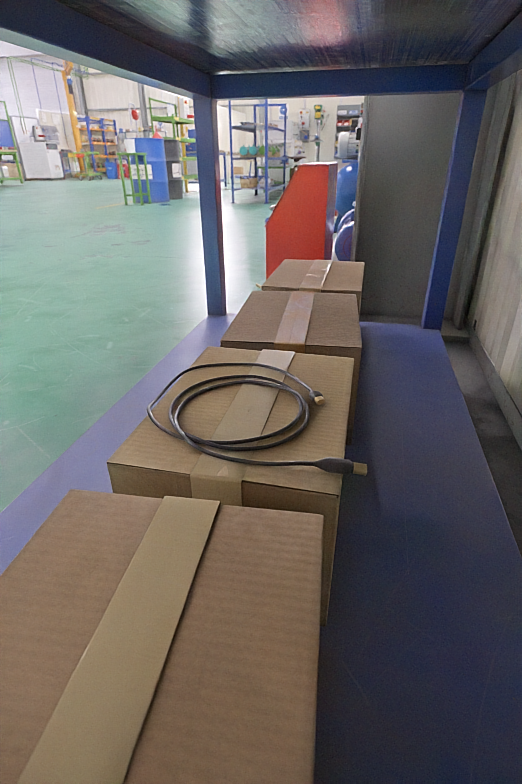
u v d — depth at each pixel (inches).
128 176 611.13
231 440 17.26
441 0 23.20
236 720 8.88
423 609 18.80
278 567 12.18
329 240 71.07
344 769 13.92
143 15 25.31
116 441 30.07
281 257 65.63
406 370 39.72
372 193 66.23
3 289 94.67
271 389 21.38
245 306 33.42
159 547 12.76
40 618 10.87
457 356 61.57
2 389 53.71
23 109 698.40
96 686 9.41
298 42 31.56
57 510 14.21
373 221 67.98
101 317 77.67
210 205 48.14
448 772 13.83
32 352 63.88
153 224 184.75
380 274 71.40
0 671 9.75
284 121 290.64
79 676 9.60
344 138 148.72
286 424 18.67
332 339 27.28
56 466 27.68
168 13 24.99
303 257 64.92
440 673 16.48
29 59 664.03
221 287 52.44
